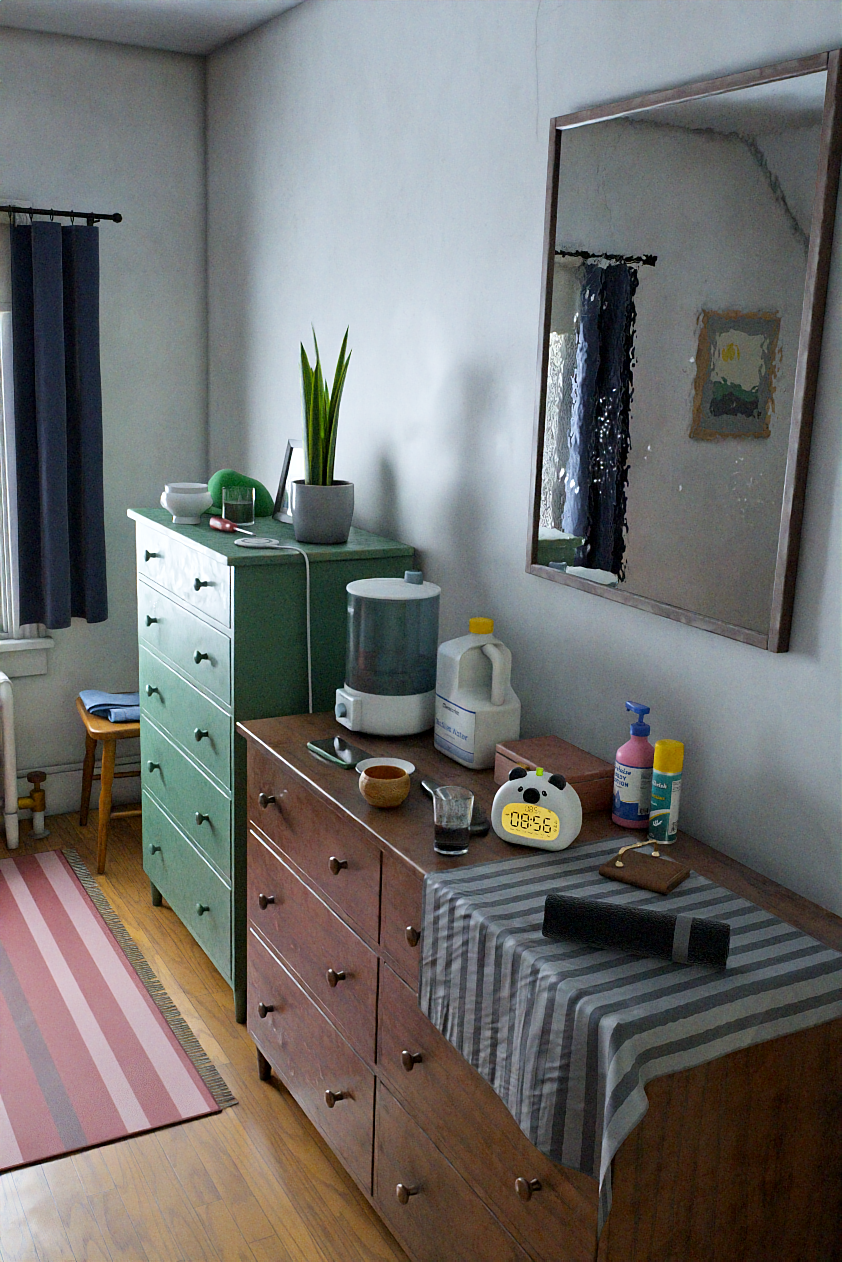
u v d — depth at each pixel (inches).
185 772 121.36
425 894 72.99
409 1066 76.60
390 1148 82.60
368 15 114.02
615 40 83.37
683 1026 58.89
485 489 102.82
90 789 159.39
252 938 103.71
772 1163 65.84
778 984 61.93
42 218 147.47
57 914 135.64
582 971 62.36
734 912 69.55
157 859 133.05
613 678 89.45
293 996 96.31
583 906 64.28
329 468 110.72
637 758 79.97
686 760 83.06
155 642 126.85
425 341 109.67
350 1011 86.65
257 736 97.19
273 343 140.59
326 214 125.45
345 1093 88.68
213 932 117.65
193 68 151.98
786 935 67.03
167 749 126.22
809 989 62.87
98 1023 114.62
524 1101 64.05
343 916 86.55
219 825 113.36
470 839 78.53
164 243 154.99
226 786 110.71
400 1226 82.22
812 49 68.59
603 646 90.20
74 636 160.61
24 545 151.26
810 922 68.74
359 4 115.40
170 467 161.75
